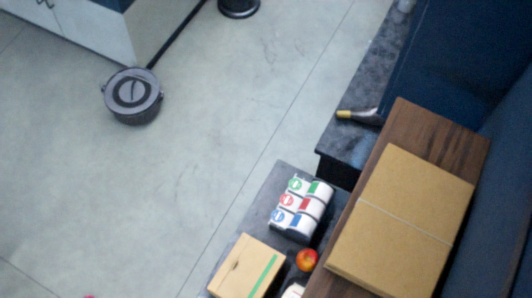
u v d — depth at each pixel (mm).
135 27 2611
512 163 865
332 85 3066
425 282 922
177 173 2753
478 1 993
